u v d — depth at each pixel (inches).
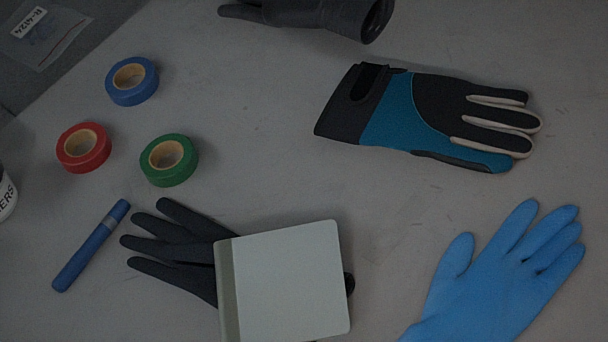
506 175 55.75
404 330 52.61
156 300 56.79
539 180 55.14
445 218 55.29
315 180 58.35
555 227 53.11
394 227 55.71
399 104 58.37
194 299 56.28
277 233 55.61
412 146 56.92
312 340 52.91
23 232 61.17
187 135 62.00
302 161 59.19
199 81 63.89
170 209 59.15
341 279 53.95
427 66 60.55
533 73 58.63
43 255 60.01
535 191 54.87
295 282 54.31
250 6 64.77
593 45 58.66
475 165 55.85
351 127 58.69
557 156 55.62
